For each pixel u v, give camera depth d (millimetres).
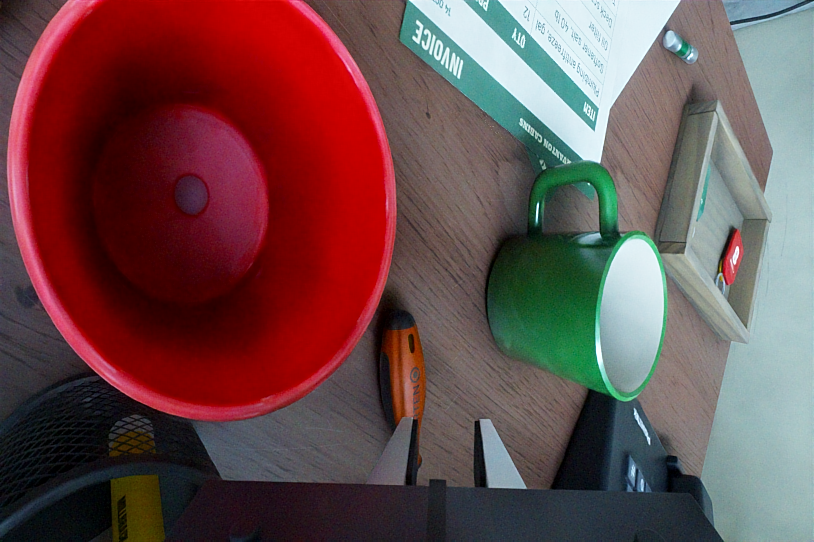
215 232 216
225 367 161
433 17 294
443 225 310
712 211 551
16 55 178
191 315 202
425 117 297
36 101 110
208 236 215
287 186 219
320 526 99
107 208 191
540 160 365
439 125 304
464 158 318
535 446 380
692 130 490
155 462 127
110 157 191
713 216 553
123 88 169
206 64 179
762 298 923
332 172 192
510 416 360
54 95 118
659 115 477
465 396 330
